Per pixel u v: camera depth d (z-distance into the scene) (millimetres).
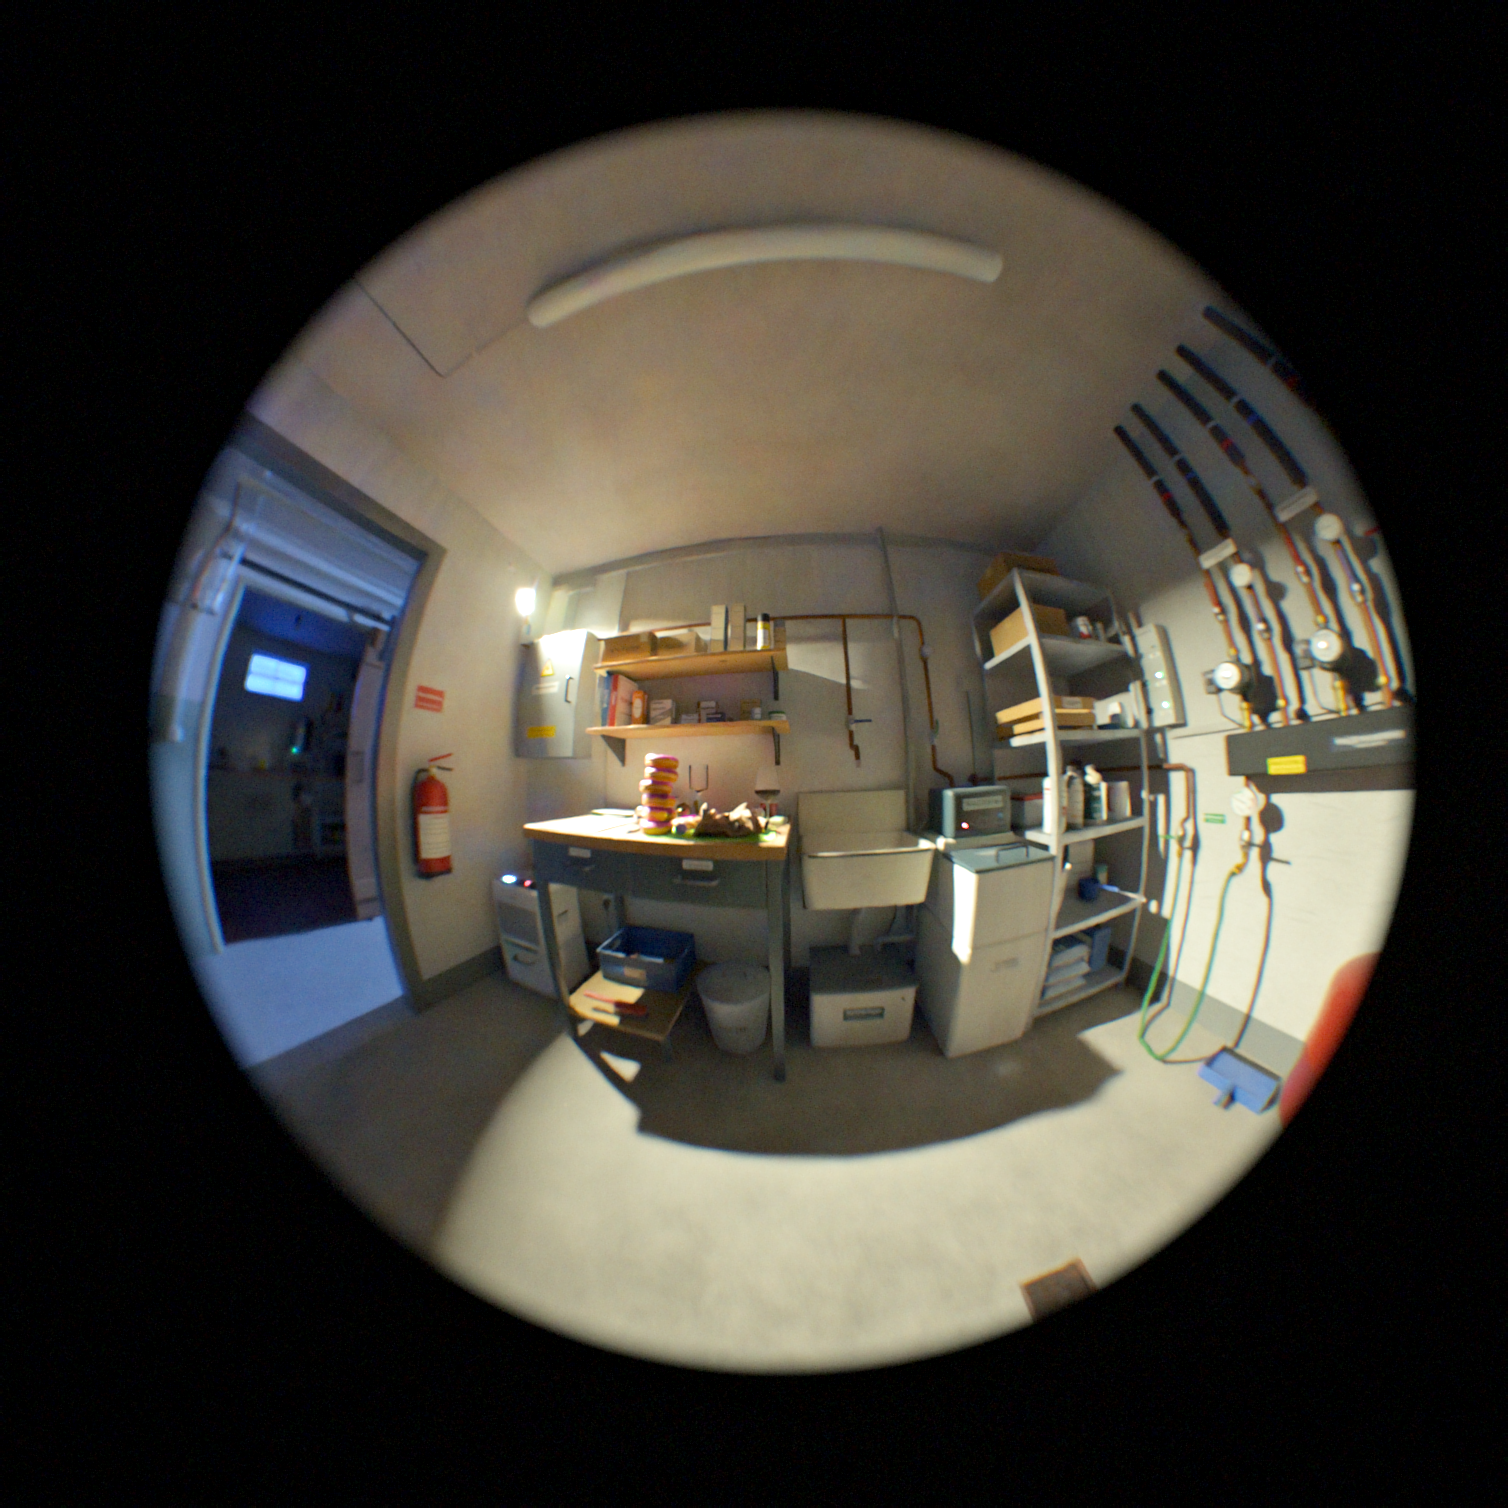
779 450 930
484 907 988
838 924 1213
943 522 1267
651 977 952
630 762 1366
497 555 1070
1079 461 676
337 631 1095
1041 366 383
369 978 455
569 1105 429
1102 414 434
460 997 673
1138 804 807
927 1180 259
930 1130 405
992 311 276
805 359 552
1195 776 545
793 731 1328
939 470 954
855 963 1005
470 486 725
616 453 840
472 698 1050
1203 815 497
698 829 804
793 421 796
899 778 1272
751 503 1222
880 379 600
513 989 861
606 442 778
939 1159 309
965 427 720
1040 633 835
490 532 987
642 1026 733
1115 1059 364
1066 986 691
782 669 1342
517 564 1196
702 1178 304
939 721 1287
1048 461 742
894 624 1303
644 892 764
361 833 882
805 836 1235
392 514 470
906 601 1364
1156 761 727
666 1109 508
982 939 709
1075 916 752
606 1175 253
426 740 807
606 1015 749
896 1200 225
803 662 1361
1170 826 636
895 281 269
